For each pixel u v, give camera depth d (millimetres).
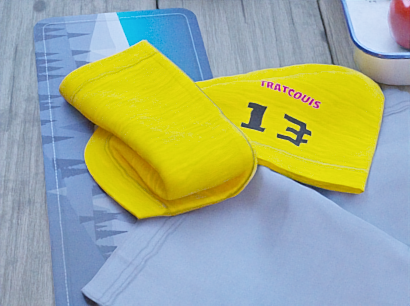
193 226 640
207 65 762
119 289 601
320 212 621
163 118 671
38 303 599
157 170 635
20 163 684
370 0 828
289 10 821
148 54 726
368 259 604
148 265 616
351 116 700
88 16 803
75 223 642
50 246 631
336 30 803
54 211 649
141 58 724
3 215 649
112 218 646
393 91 736
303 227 619
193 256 621
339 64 772
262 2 828
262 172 650
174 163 631
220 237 633
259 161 656
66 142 696
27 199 660
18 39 783
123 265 615
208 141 647
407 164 660
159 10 811
